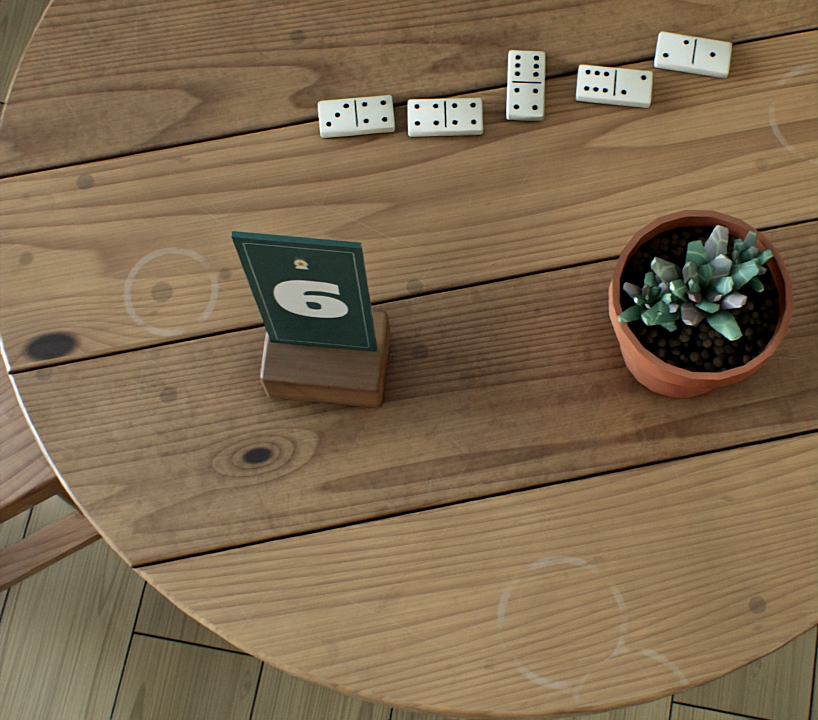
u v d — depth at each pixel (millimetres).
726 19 898
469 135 871
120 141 871
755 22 897
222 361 823
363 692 761
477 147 869
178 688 1785
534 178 861
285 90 883
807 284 837
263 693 1783
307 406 814
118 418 812
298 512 793
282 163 866
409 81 884
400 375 820
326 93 882
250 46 893
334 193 859
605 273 840
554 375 819
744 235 758
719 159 865
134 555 786
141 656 1799
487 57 889
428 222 852
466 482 798
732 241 763
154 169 865
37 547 1605
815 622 772
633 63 888
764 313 748
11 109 879
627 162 865
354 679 763
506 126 873
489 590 778
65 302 836
